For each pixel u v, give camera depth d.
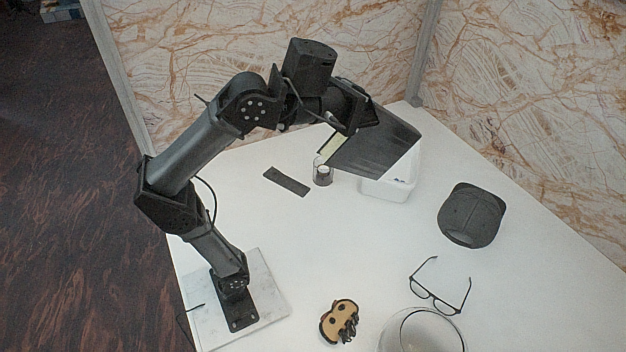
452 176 1.246
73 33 3.907
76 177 2.309
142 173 0.551
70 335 1.591
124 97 0.976
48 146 2.523
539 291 0.936
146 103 1.054
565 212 1.097
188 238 0.652
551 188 1.117
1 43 3.701
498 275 0.969
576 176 1.032
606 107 0.906
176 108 1.111
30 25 4.049
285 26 1.102
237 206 1.121
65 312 1.666
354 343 0.830
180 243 1.015
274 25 1.084
